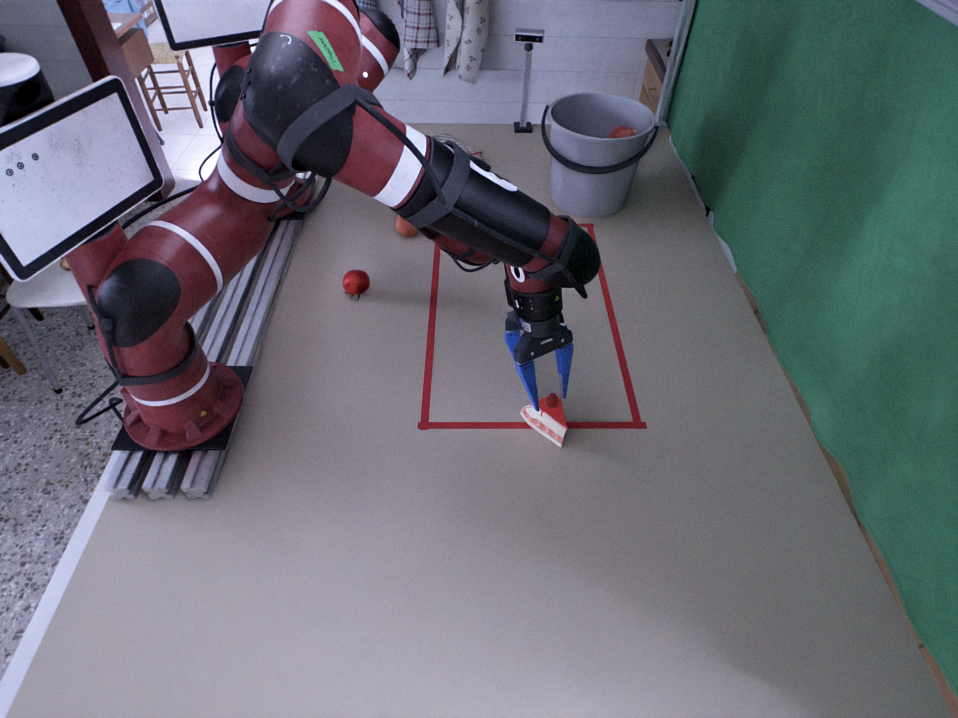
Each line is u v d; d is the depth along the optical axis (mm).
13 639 1721
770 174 1326
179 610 891
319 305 1367
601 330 1324
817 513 1019
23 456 2150
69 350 2516
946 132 833
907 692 830
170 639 863
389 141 607
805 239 1191
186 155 3669
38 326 2612
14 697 812
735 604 910
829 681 838
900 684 837
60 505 2018
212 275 863
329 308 1360
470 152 1834
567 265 769
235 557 950
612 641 871
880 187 963
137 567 936
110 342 836
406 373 1226
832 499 1039
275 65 553
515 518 1004
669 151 1898
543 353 1014
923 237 881
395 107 2900
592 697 820
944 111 834
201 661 843
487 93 2844
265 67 554
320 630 875
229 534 976
